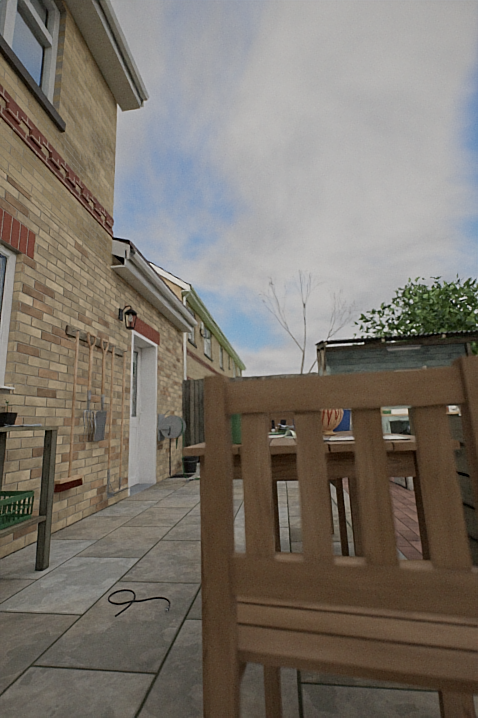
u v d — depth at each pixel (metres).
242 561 0.513
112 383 3.456
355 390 0.514
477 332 5.736
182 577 1.742
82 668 1.112
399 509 2.876
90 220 3.374
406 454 0.928
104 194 3.695
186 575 1.764
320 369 6.491
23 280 2.423
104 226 3.628
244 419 0.557
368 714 0.895
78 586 1.684
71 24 3.248
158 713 0.921
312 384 0.533
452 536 0.454
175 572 1.805
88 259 3.301
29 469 2.373
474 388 0.466
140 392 4.895
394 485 3.905
